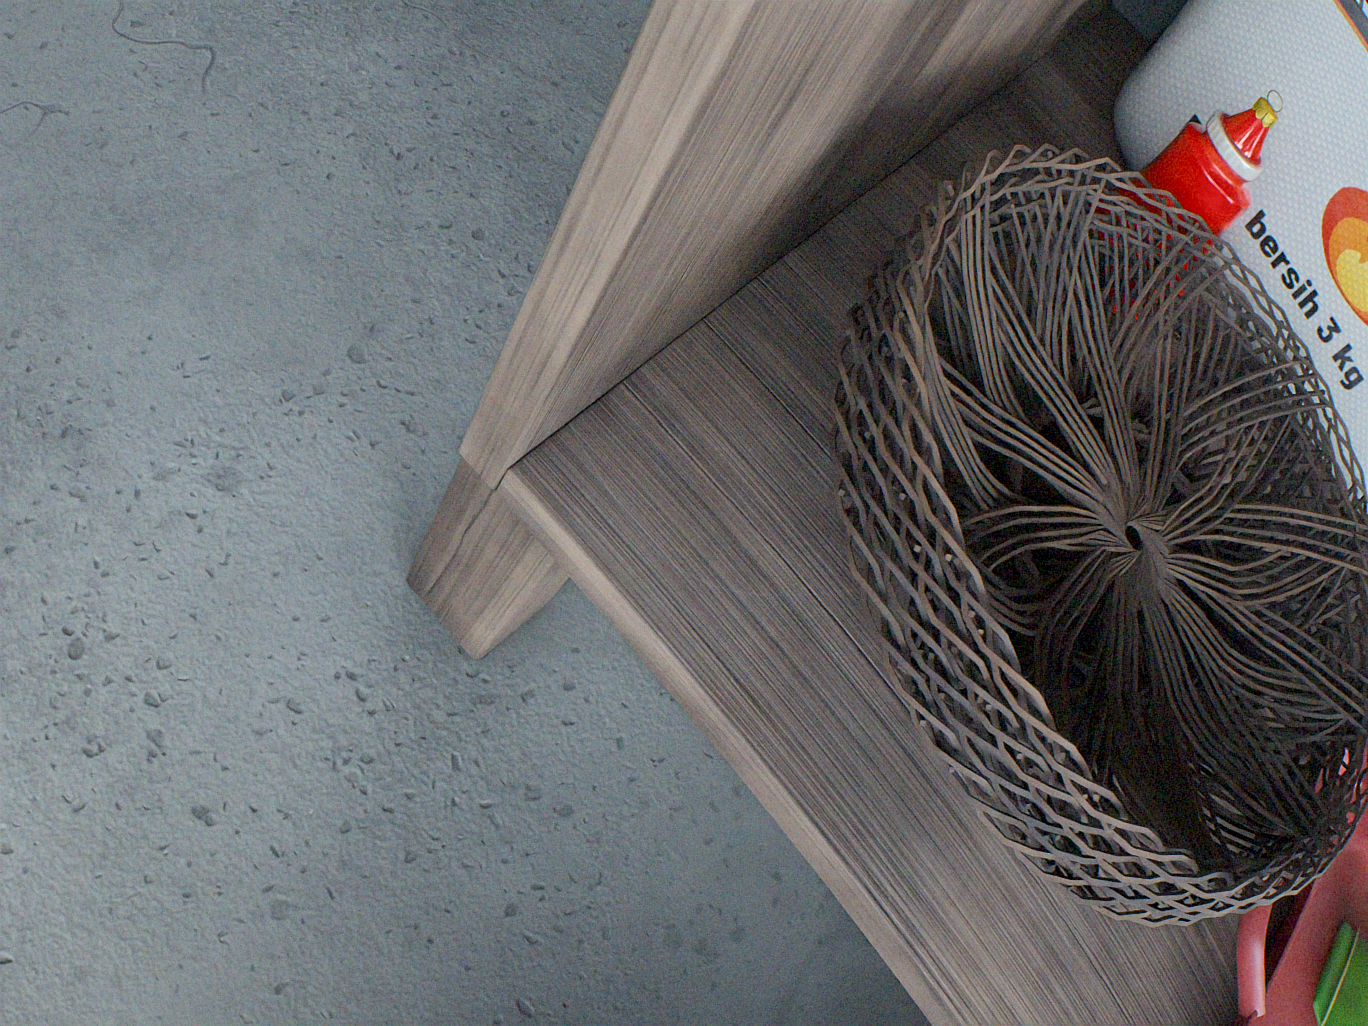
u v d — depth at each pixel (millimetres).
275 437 506
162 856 454
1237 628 305
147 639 478
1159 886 248
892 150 371
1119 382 324
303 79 566
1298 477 312
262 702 473
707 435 363
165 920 447
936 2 244
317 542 493
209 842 456
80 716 467
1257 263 366
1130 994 318
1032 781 253
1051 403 322
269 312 523
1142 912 269
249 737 469
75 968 440
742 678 341
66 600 480
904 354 268
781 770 333
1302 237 329
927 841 330
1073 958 321
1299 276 344
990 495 329
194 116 554
